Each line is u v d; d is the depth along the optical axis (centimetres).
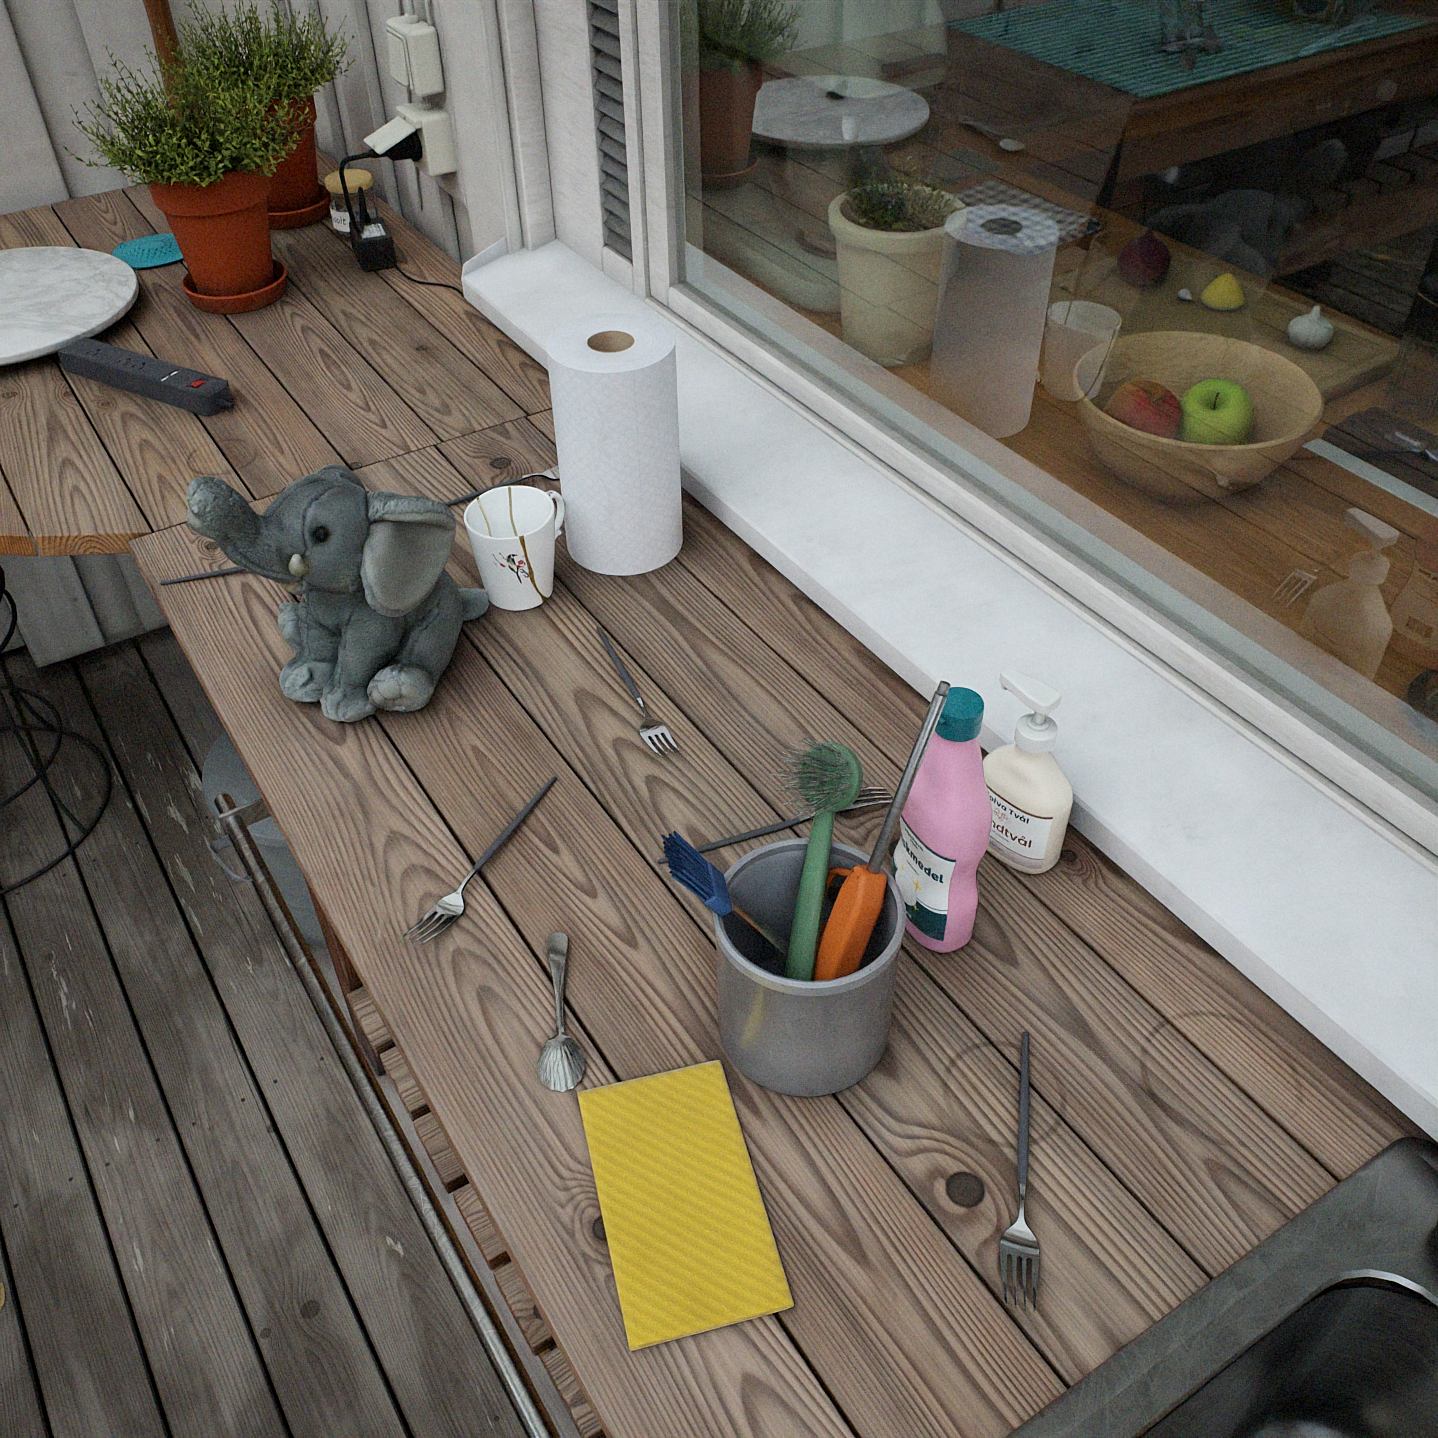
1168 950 102.2
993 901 106.0
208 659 129.7
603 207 169.3
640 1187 87.7
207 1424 162.8
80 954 216.4
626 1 145.3
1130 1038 96.3
